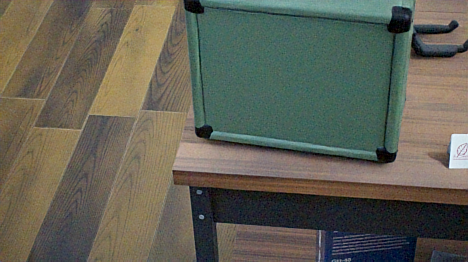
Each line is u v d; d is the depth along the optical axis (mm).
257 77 1321
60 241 2326
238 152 1423
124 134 2659
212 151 1428
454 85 1535
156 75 2888
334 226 1474
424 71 1571
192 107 1520
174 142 2620
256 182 1389
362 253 1836
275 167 1391
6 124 2723
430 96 1514
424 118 1469
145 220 2373
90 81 2879
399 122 1313
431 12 1720
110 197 2448
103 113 2744
